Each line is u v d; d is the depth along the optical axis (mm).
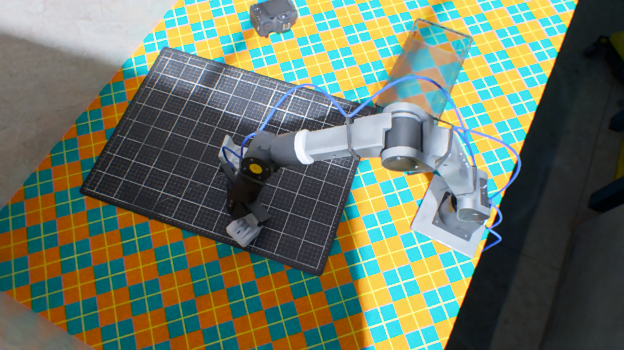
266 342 884
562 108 2085
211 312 905
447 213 925
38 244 958
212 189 1006
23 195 1001
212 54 1153
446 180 742
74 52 976
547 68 1142
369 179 1020
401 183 1017
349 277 934
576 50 2216
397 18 1203
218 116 1079
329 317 903
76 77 1014
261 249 953
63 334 856
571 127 2046
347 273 937
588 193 1921
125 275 933
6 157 936
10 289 921
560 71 2166
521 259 1809
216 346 880
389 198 1003
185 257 949
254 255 951
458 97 1107
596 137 2027
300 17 1202
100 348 878
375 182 1018
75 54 981
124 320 898
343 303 914
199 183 1011
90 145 1050
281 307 910
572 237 1822
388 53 1158
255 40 1172
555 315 1671
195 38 1173
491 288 1763
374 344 884
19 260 944
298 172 1023
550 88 2128
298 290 923
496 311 1729
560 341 1556
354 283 929
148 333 889
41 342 729
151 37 1173
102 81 1097
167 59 1143
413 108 657
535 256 1814
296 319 901
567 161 1980
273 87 1112
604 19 2293
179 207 989
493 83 1124
